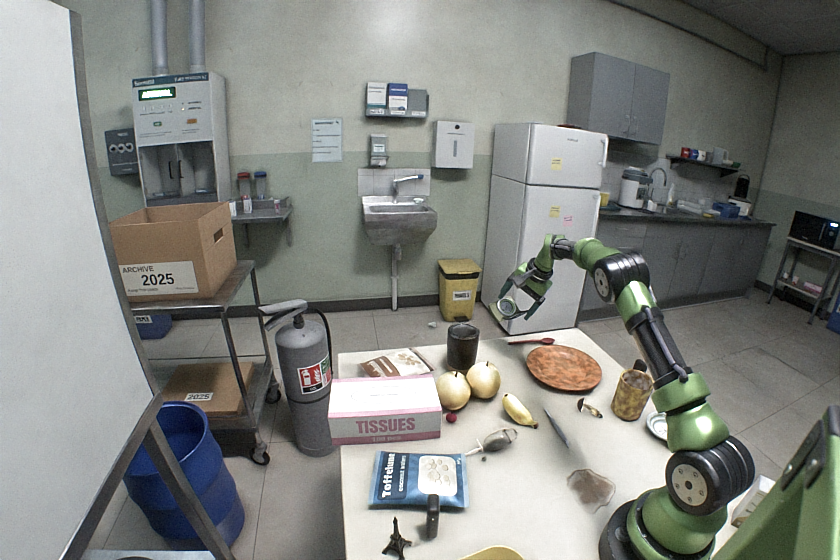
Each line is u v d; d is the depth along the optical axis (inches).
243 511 42.48
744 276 122.08
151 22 59.68
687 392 14.71
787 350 89.46
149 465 37.12
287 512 45.05
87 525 12.38
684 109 111.41
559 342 41.51
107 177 74.30
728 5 88.87
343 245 99.85
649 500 15.79
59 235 13.45
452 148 92.45
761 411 65.12
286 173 88.37
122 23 61.91
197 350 81.07
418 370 33.76
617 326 105.00
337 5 75.39
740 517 17.42
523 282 32.10
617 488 22.07
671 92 107.49
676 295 112.39
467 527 19.67
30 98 10.84
